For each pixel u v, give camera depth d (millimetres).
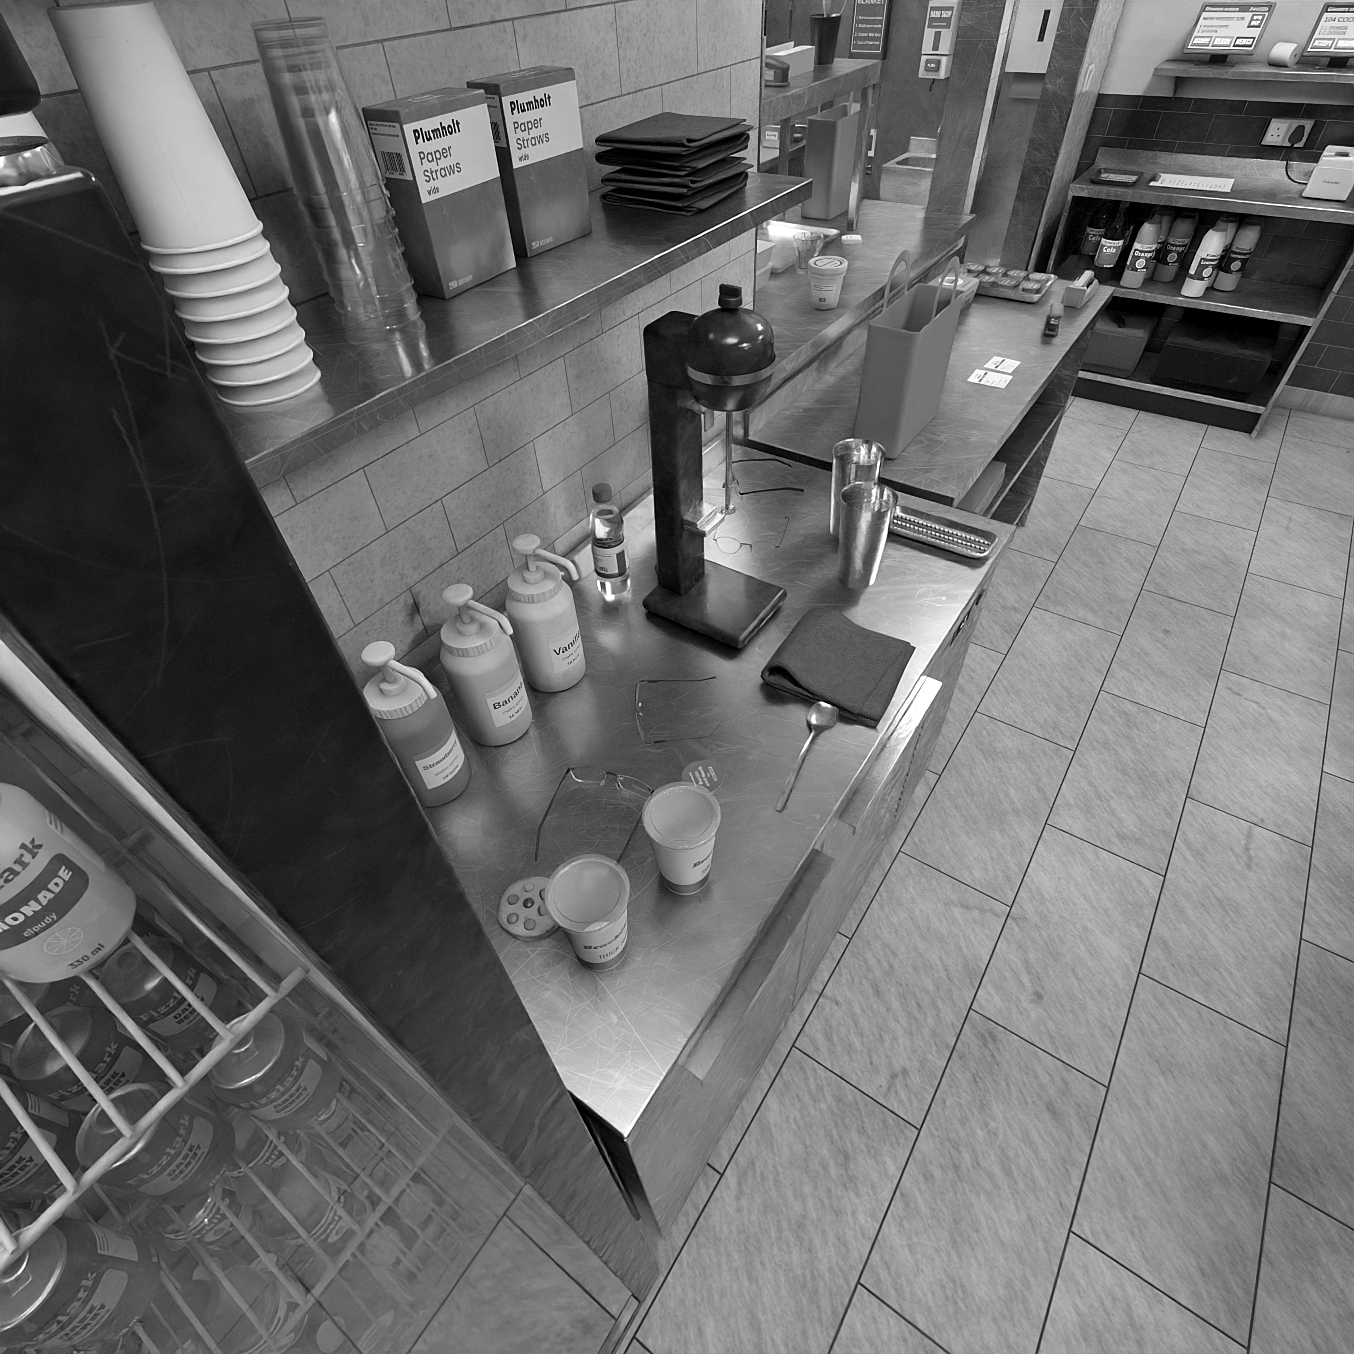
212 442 157
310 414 623
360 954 265
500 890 971
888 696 1162
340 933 252
